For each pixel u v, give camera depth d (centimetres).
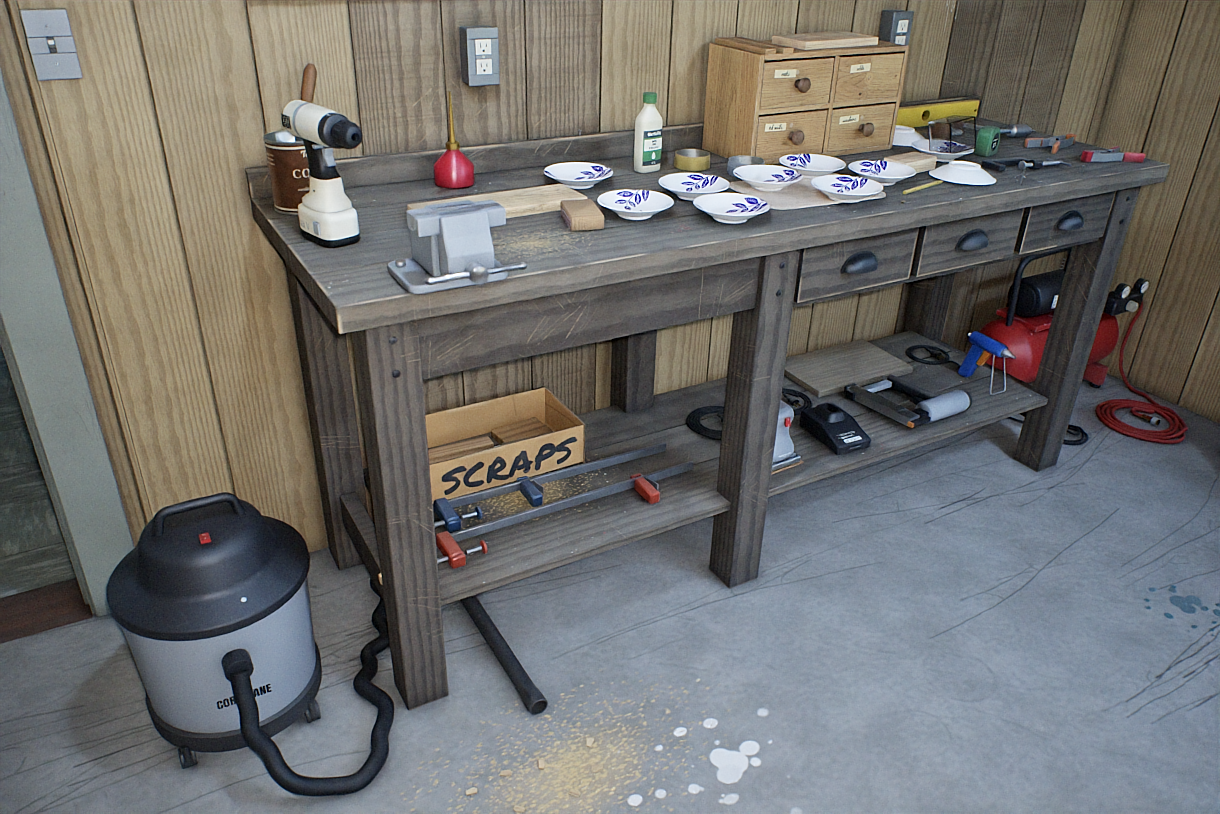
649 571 228.5
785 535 243.0
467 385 233.4
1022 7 273.2
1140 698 196.1
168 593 159.1
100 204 174.8
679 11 217.7
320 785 166.8
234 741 171.3
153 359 192.1
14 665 195.5
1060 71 293.7
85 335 183.5
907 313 304.0
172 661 160.5
